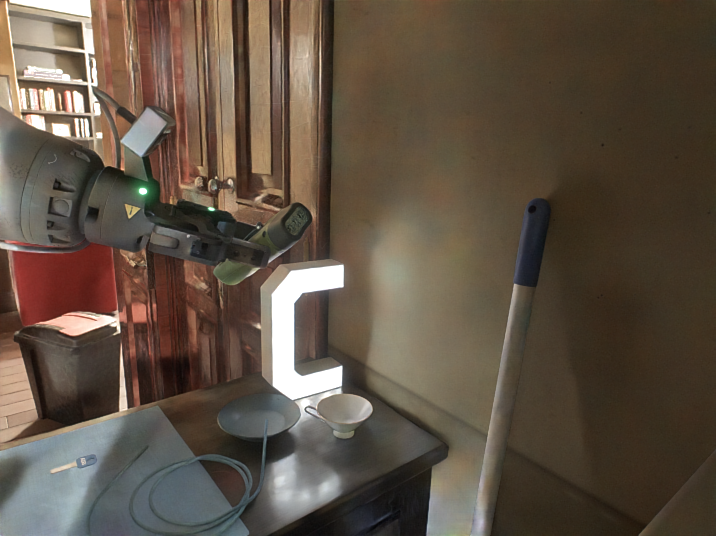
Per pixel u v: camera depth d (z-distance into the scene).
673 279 0.452
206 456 0.624
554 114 0.523
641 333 0.481
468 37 0.596
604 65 0.476
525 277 0.539
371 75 0.743
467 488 0.695
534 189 0.552
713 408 0.440
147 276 1.595
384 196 0.755
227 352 1.359
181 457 0.630
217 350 1.409
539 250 0.534
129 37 1.428
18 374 2.755
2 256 3.620
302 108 0.907
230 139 1.168
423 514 0.721
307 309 0.974
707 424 0.446
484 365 0.642
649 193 0.459
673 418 0.468
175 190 1.531
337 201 0.854
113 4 1.576
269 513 0.541
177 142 1.440
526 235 0.536
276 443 0.668
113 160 1.820
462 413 0.684
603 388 0.518
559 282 0.543
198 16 1.244
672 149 0.440
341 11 0.780
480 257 0.624
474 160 0.612
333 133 0.838
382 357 0.810
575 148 0.509
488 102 0.586
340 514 0.567
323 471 0.614
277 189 1.050
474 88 0.599
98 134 5.318
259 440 0.659
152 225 0.439
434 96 0.650
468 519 0.701
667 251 0.453
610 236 0.493
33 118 4.938
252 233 0.487
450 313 0.678
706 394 0.443
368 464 0.630
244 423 0.704
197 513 0.536
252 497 0.556
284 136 0.957
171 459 0.625
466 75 0.606
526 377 0.593
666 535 0.098
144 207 0.447
